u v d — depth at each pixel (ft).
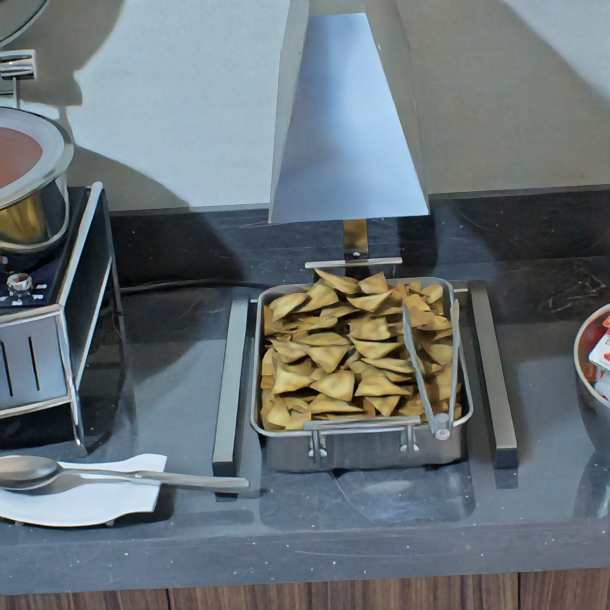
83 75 6.758
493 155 6.917
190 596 5.889
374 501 5.514
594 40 6.668
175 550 5.421
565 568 5.444
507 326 6.560
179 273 7.126
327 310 6.283
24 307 5.640
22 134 6.263
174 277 7.136
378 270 7.089
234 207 7.000
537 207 6.960
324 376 5.747
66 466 5.747
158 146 6.909
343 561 5.437
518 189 6.977
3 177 5.885
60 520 5.467
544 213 6.973
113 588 5.500
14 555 5.437
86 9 6.622
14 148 6.136
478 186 6.986
